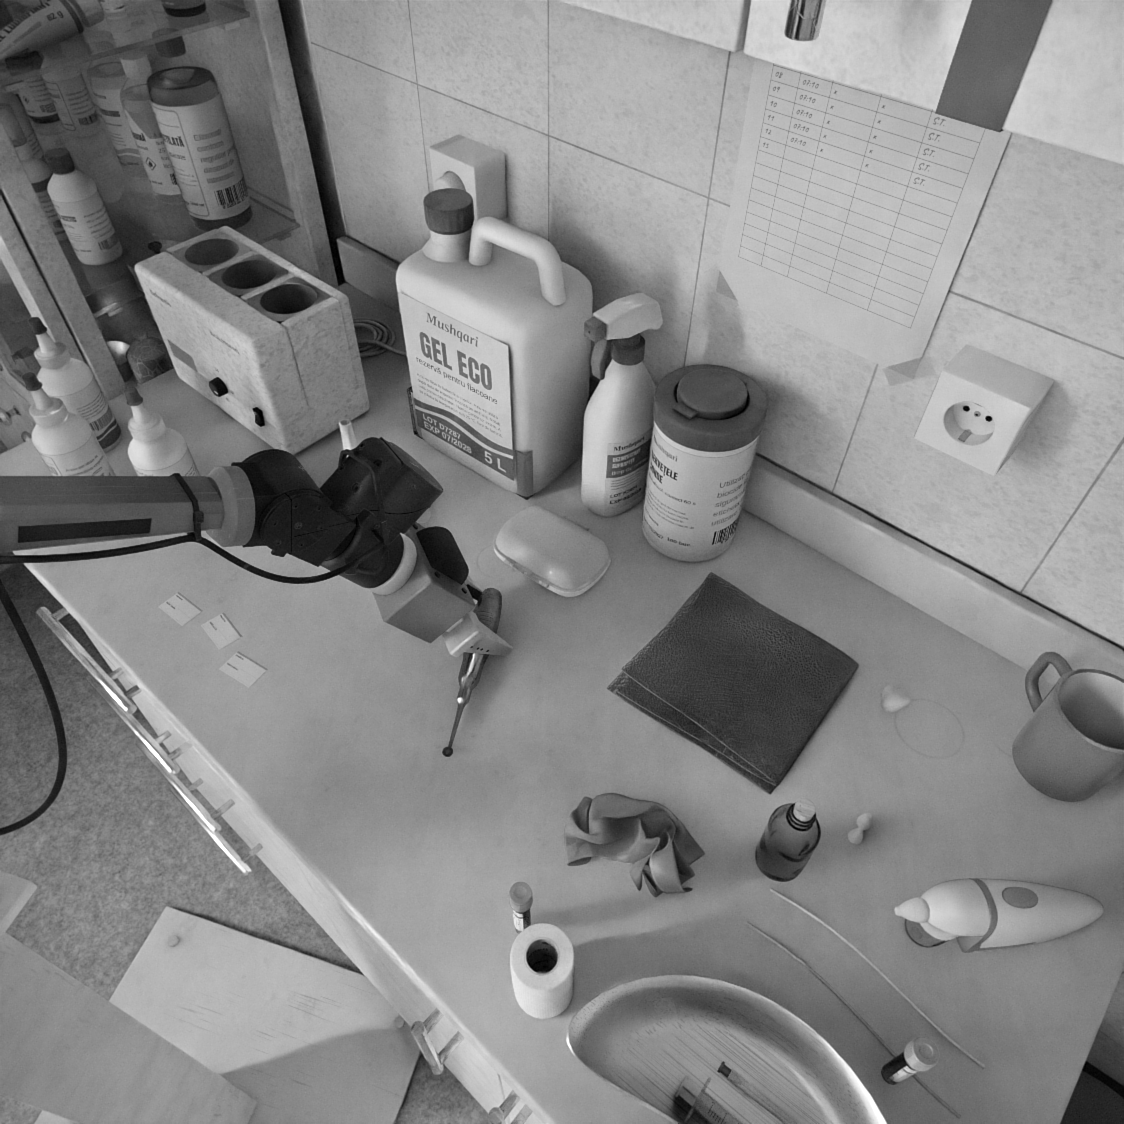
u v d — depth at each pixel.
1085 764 0.682
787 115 0.683
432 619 0.726
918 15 0.299
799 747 0.756
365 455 0.636
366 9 0.939
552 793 0.733
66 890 1.557
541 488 0.970
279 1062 1.368
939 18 0.295
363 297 1.247
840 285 0.736
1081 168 0.570
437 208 0.827
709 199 0.779
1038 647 0.796
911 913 0.608
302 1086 1.346
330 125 1.103
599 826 0.689
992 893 0.609
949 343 0.702
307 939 1.504
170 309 0.977
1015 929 0.608
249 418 1.005
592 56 0.777
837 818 0.720
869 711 0.790
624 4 0.372
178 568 0.897
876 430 0.799
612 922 0.662
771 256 0.766
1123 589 0.722
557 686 0.805
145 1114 1.006
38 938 1.501
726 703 0.779
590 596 0.878
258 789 0.732
